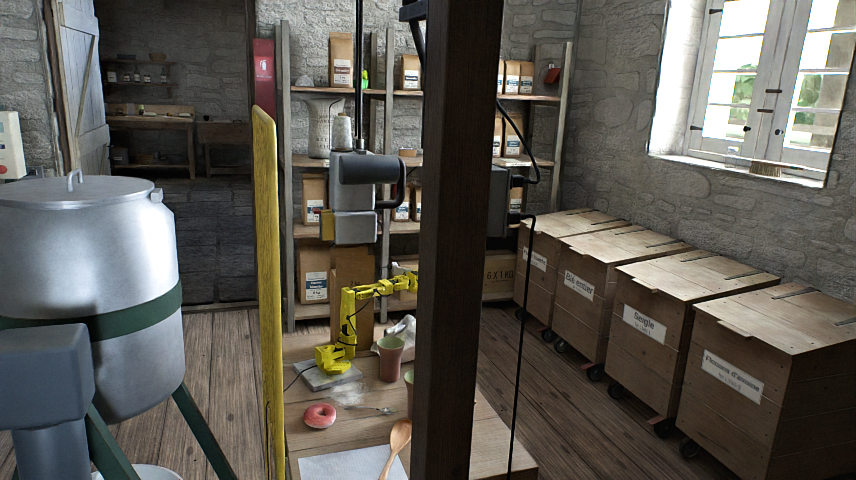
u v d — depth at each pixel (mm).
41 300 1149
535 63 3955
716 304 2290
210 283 4230
